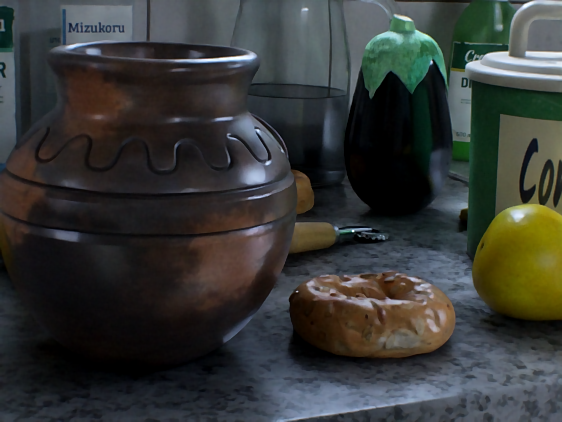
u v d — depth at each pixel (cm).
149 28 101.5
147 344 50.0
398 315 55.1
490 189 71.3
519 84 67.6
